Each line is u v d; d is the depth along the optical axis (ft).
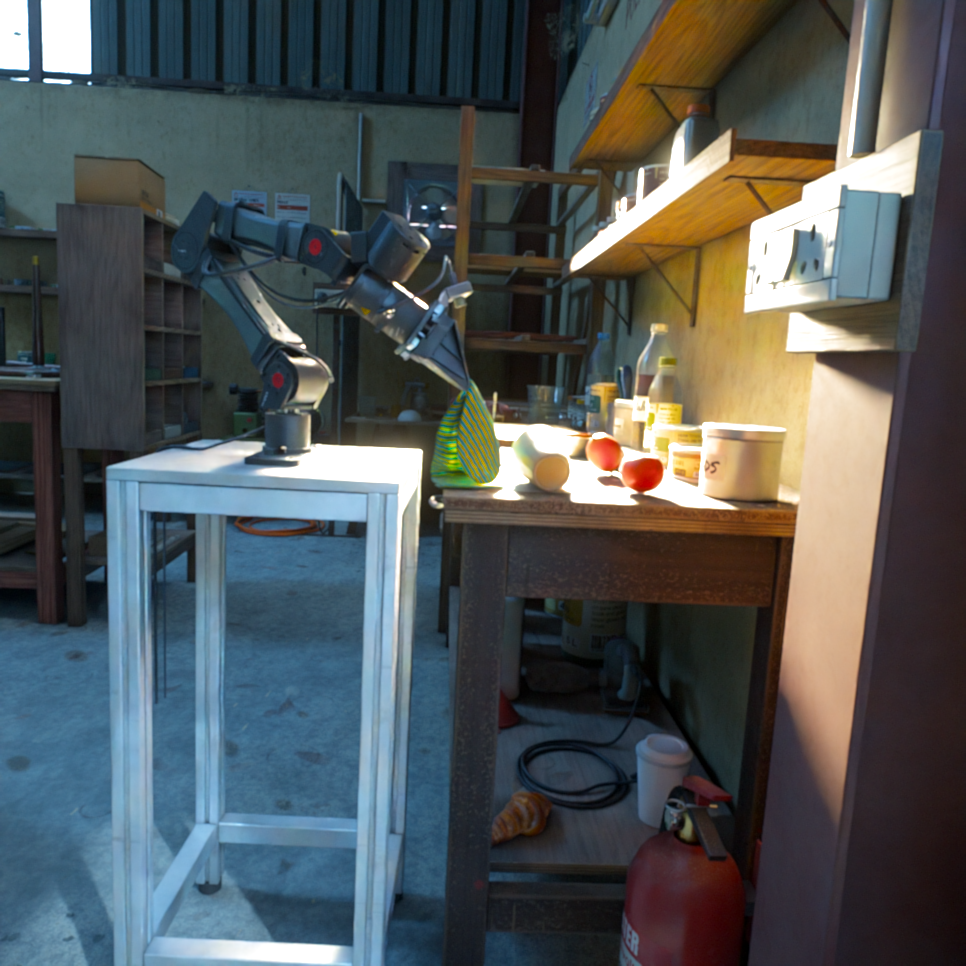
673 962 3.148
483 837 3.811
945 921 2.602
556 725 5.629
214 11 15.842
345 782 6.115
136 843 3.593
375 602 3.427
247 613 9.896
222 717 4.702
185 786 5.945
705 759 5.472
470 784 3.770
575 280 12.288
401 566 4.505
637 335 8.034
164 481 3.356
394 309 3.380
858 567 2.245
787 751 2.642
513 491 3.672
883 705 2.484
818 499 2.503
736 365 5.221
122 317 8.637
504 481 3.953
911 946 2.611
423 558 13.051
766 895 2.754
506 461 4.618
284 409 3.789
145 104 15.739
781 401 4.490
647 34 5.107
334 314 13.636
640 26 8.537
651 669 6.948
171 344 10.028
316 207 16.138
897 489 2.384
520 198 10.532
